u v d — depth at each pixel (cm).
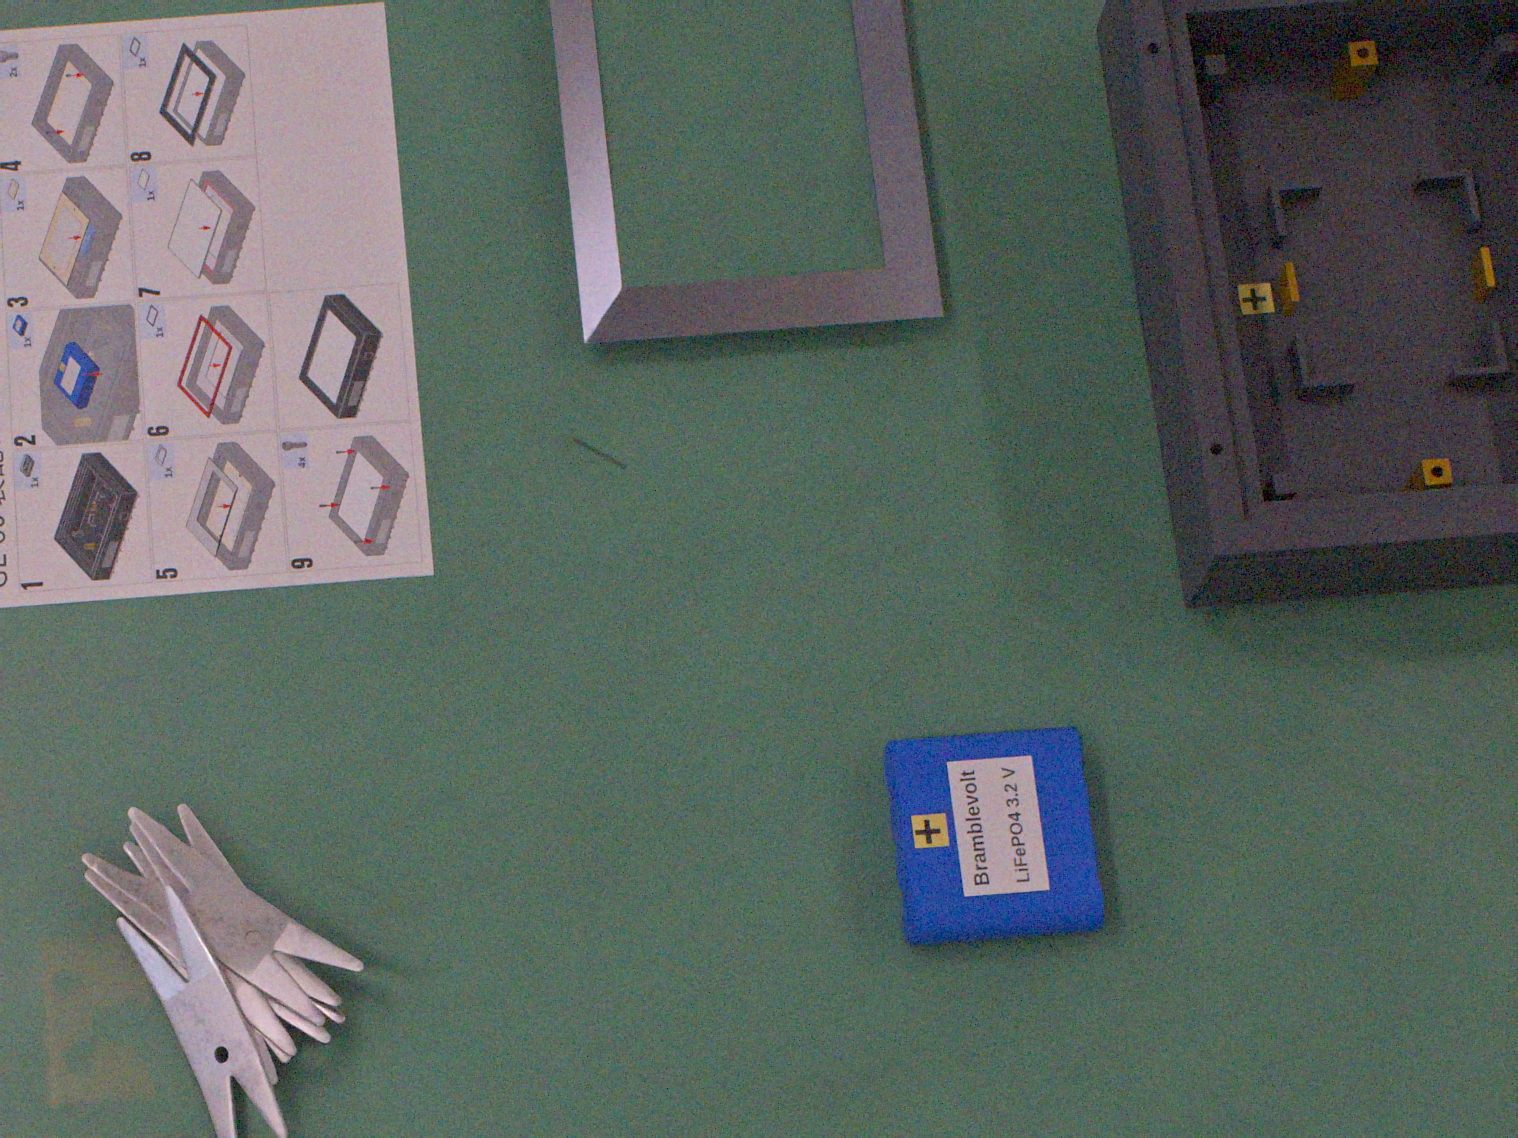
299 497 113.3
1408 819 109.7
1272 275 113.8
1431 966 108.3
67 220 116.2
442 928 109.1
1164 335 110.7
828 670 111.4
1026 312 114.9
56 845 110.0
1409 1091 107.2
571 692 111.3
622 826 110.0
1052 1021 108.0
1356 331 113.2
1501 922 108.7
